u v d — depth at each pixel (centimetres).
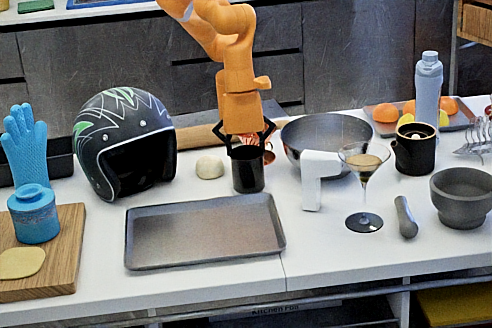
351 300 190.6
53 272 167.8
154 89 345.3
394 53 349.9
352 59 349.0
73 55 334.2
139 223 188.5
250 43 191.0
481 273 174.7
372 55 349.2
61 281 164.7
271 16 335.9
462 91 362.3
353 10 338.6
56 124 347.9
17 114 188.4
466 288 193.2
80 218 186.9
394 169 203.3
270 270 168.0
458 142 214.1
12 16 327.7
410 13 342.1
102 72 339.1
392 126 225.6
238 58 190.2
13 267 169.3
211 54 251.5
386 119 227.0
